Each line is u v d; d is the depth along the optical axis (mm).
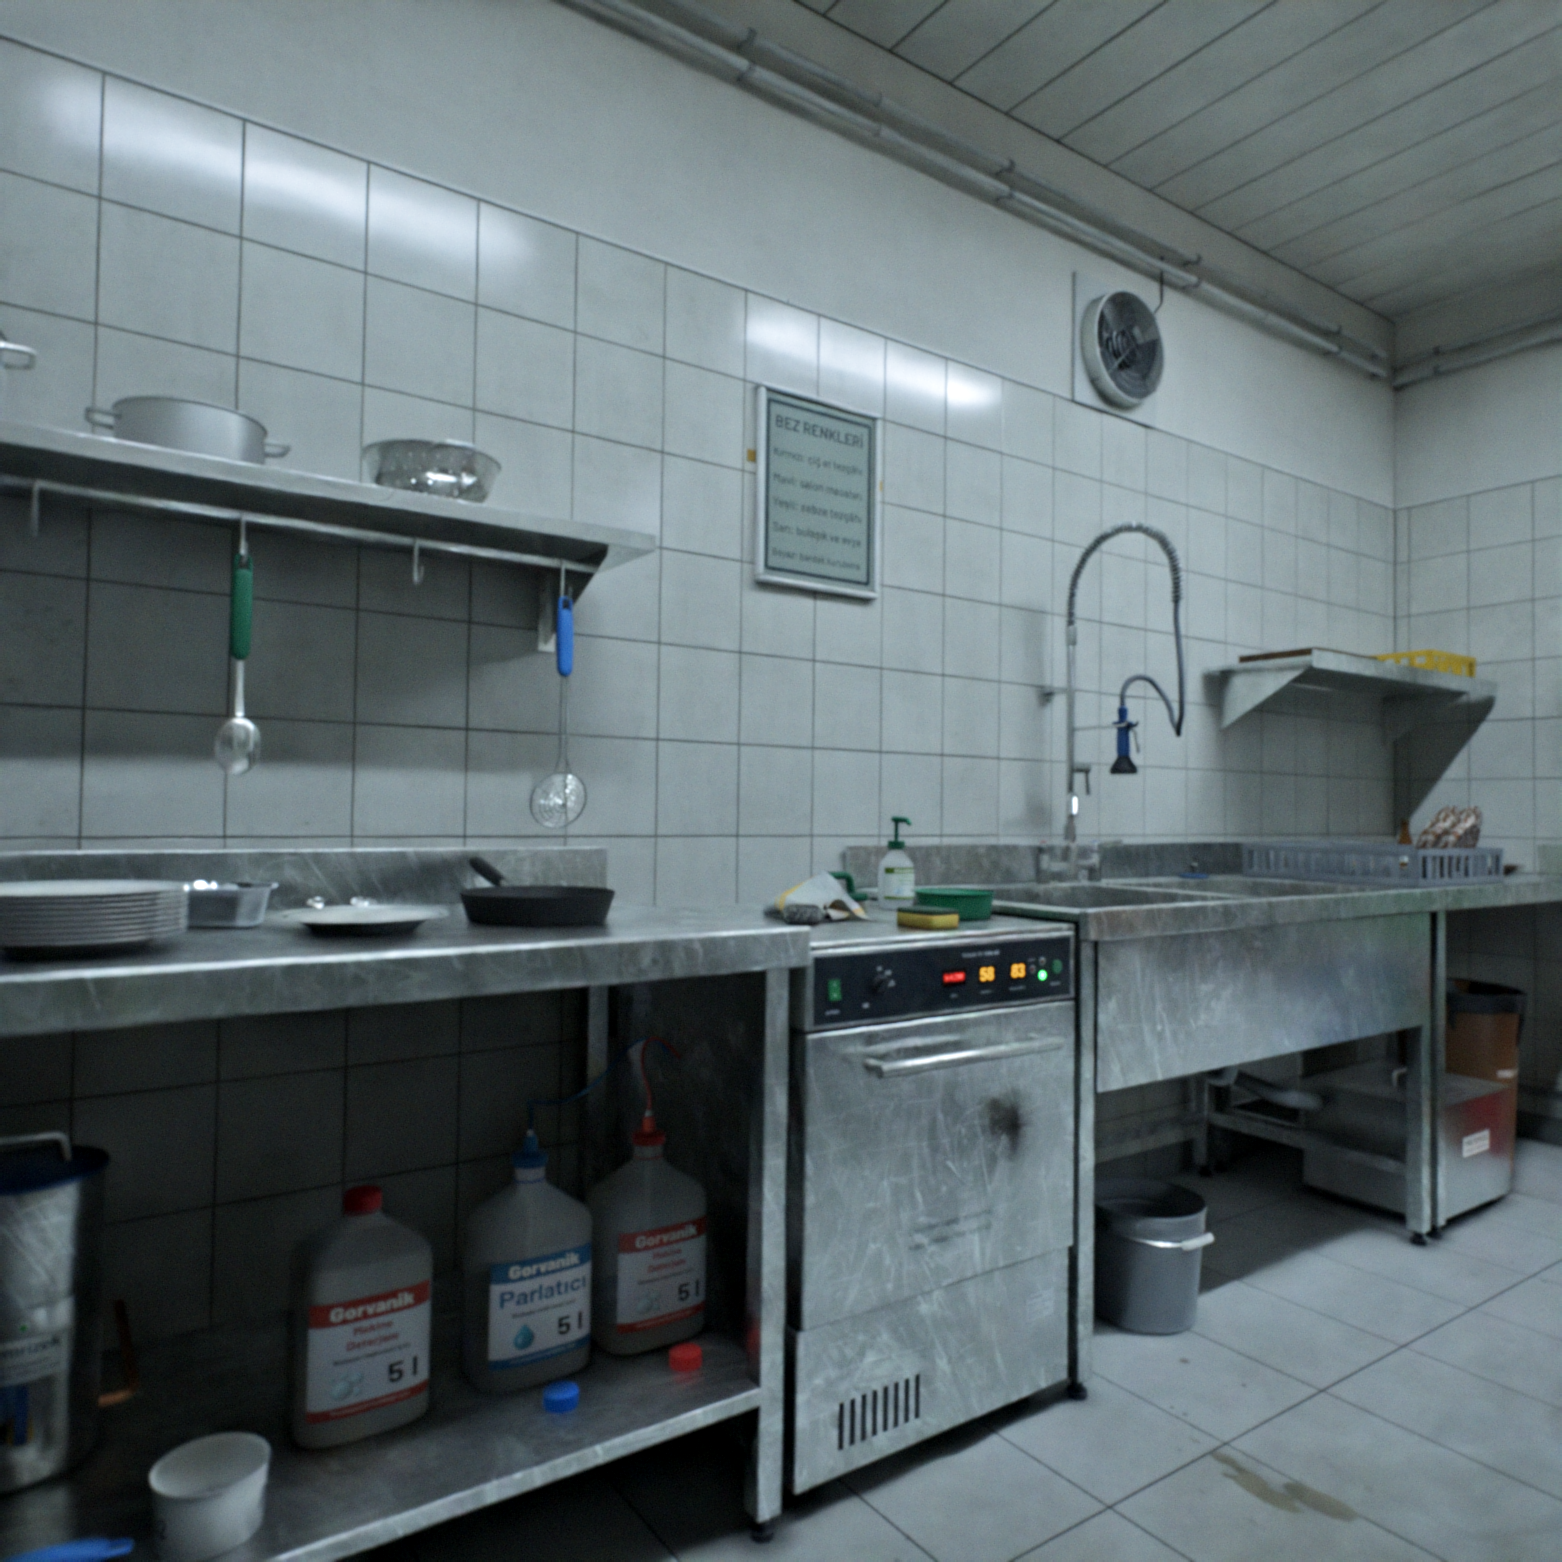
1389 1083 3052
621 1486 1695
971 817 2762
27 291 1645
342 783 1894
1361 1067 3243
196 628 1768
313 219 1879
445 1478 1345
